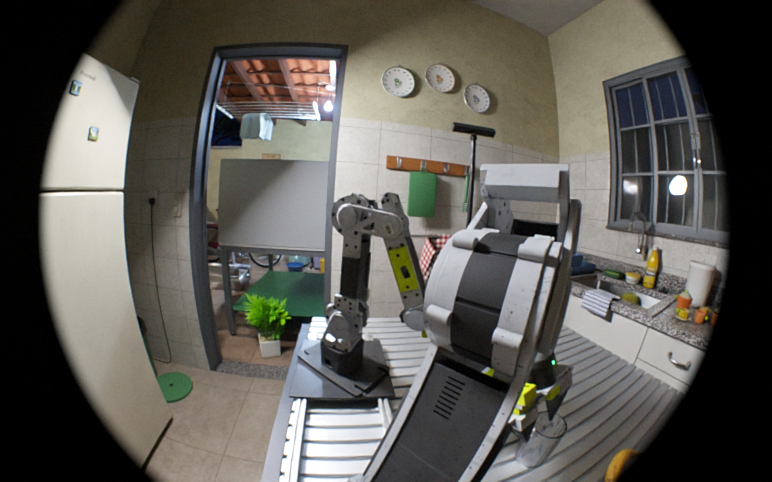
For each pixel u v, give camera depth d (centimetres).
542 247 9.9
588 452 22.2
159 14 84.6
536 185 13.2
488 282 10.7
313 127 411.0
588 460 19.8
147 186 102.3
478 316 10.5
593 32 96.2
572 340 64.5
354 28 116.2
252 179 157.9
